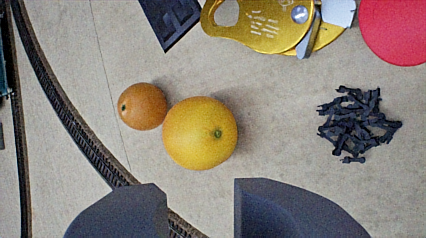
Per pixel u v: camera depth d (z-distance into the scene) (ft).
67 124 1.644
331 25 0.888
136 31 1.308
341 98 0.898
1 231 2.643
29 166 2.034
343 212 0.311
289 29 0.895
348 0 0.841
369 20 0.709
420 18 0.641
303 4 0.861
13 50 1.920
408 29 0.660
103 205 0.359
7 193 2.364
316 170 0.995
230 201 1.187
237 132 1.052
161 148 1.329
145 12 1.250
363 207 0.929
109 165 1.505
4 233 2.602
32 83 1.846
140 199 0.376
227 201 1.194
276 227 0.343
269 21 0.923
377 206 0.905
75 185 1.736
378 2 0.688
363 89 0.883
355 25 0.865
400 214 0.870
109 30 1.396
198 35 1.150
